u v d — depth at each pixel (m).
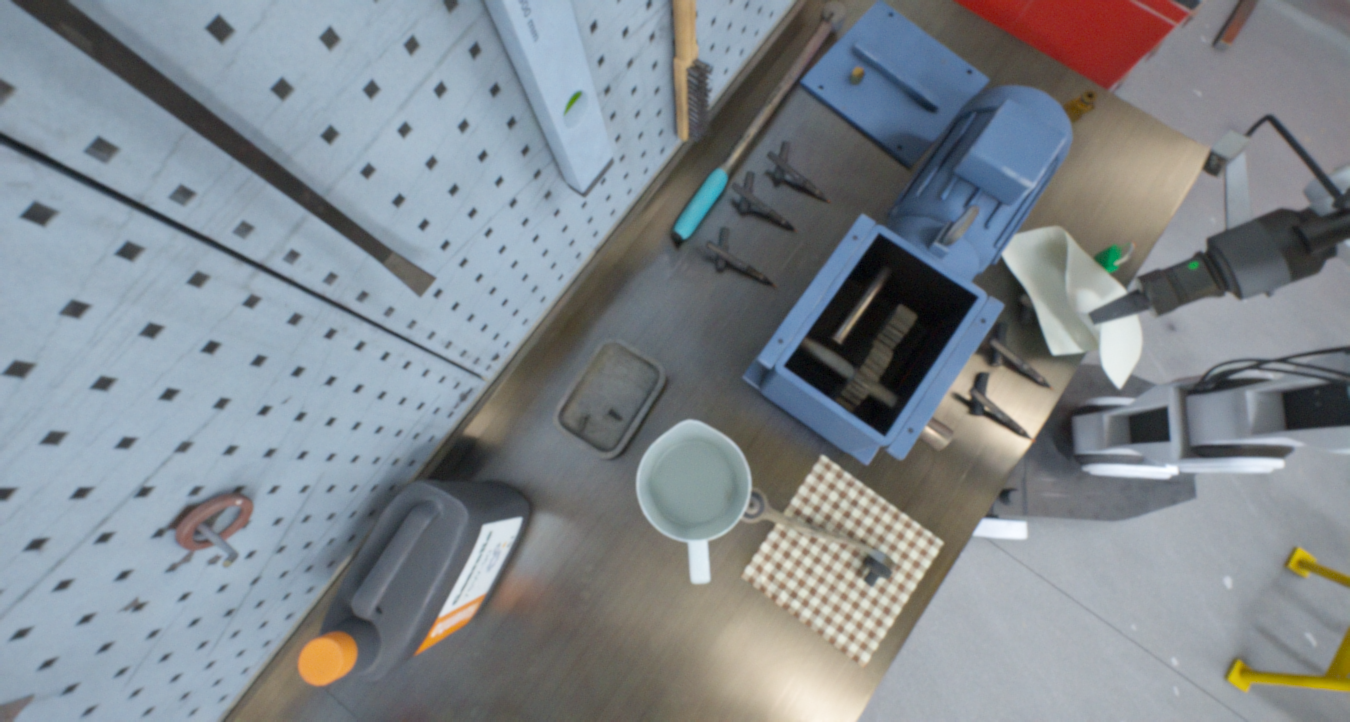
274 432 0.434
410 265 0.385
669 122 0.700
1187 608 1.608
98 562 0.367
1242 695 1.567
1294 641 1.589
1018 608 1.615
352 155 0.342
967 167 0.667
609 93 0.544
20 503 0.300
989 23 0.925
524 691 0.758
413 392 0.573
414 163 0.388
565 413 0.815
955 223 0.653
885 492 0.796
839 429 0.700
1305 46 1.914
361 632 0.534
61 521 0.326
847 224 0.867
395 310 0.468
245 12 0.251
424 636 0.586
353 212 0.369
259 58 0.267
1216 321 1.753
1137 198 0.868
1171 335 1.747
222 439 0.393
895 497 0.795
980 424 0.811
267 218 0.320
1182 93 1.890
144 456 0.347
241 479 0.434
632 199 0.748
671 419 0.819
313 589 0.651
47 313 0.257
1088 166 0.878
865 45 0.894
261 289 0.346
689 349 0.837
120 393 0.309
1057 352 0.796
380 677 0.551
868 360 0.674
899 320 0.709
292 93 0.290
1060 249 0.846
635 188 0.735
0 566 0.312
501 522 0.677
